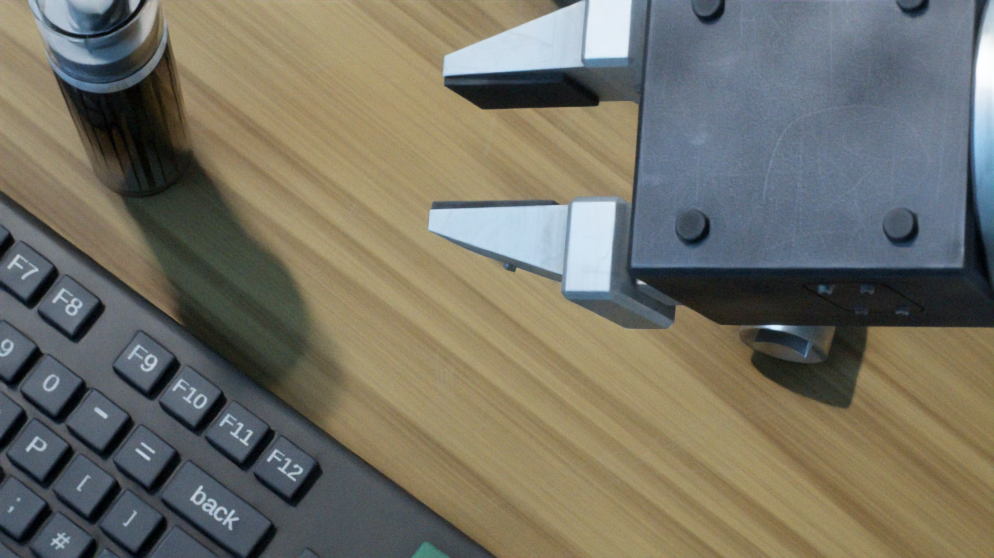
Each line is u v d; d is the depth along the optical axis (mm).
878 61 448
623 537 791
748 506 795
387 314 807
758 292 465
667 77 465
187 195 816
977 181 432
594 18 484
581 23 490
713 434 801
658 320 493
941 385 809
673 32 466
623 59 480
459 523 790
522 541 789
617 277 472
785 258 447
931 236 437
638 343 808
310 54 831
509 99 510
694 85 462
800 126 451
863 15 451
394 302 809
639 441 799
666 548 790
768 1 459
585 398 803
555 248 482
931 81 443
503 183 821
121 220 812
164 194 815
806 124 451
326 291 809
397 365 803
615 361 806
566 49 490
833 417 804
